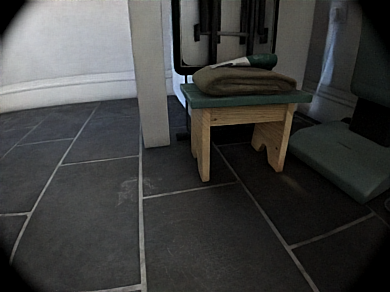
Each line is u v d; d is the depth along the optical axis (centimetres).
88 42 108.9
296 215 40.4
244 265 31.2
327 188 47.8
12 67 102.4
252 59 44.8
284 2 68.1
